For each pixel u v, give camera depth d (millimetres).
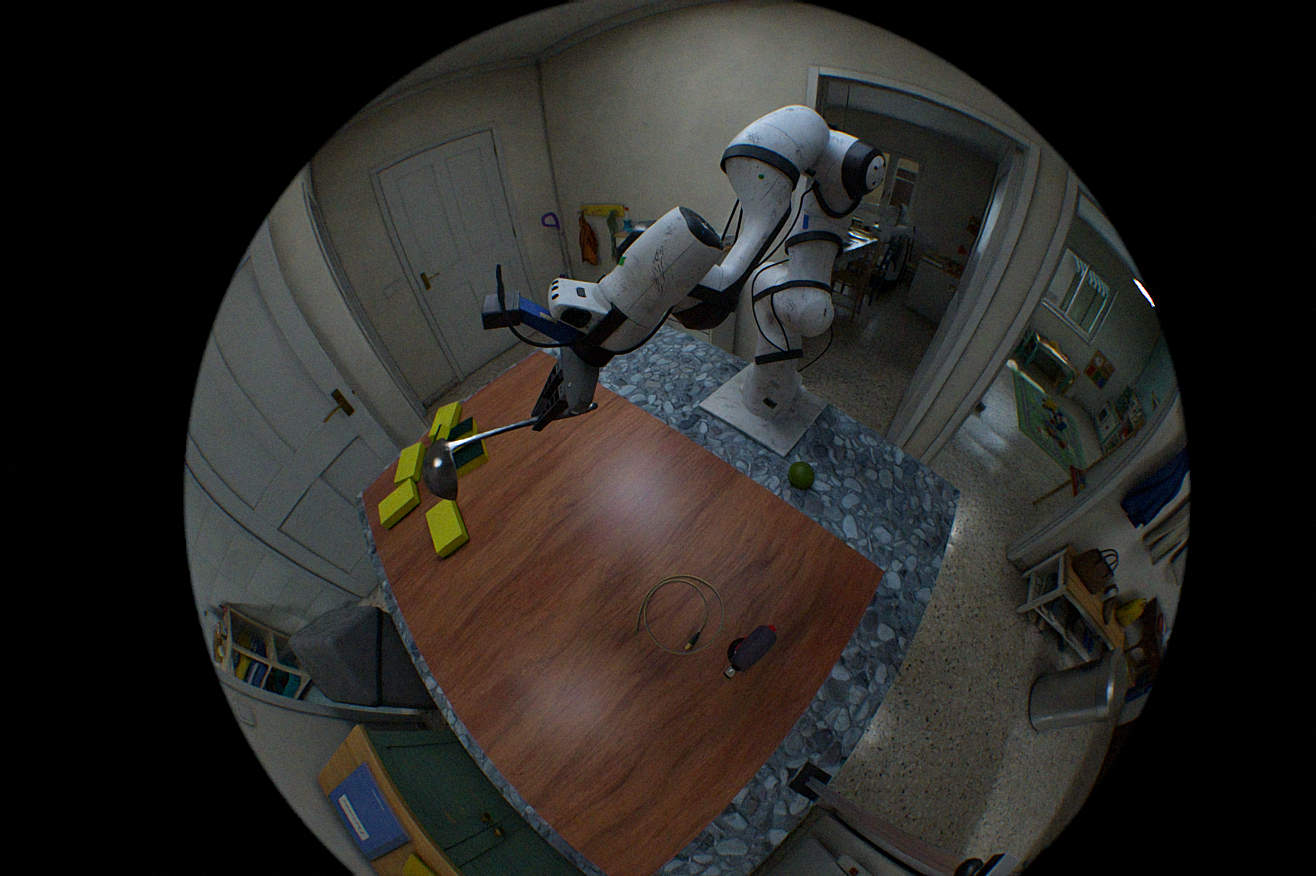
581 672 553
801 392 929
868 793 959
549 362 1062
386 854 234
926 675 1236
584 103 1146
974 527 1668
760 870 782
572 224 2195
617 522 726
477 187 1474
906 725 1116
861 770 1030
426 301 1793
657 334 1138
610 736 490
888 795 934
